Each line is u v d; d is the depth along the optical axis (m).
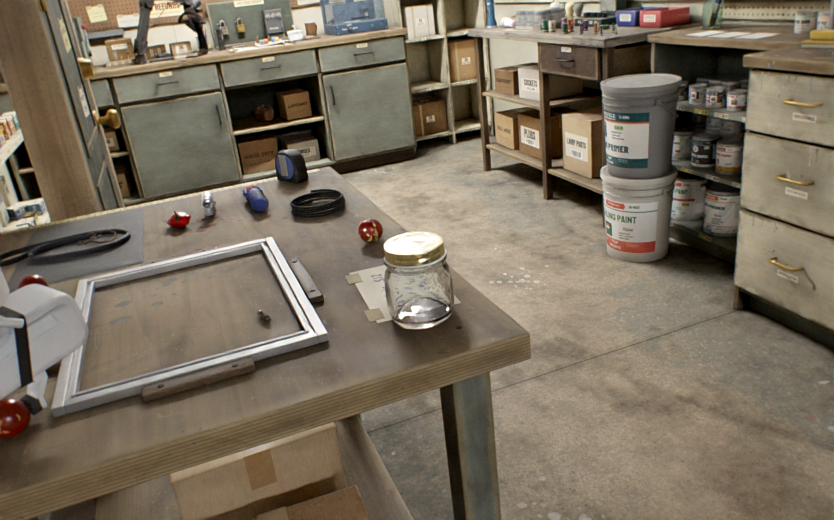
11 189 4.024
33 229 1.356
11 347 0.656
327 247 1.086
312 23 4.835
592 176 3.494
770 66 2.058
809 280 2.111
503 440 1.929
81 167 1.493
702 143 2.857
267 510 1.259
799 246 2.117
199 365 0.756
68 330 0.705
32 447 0.664
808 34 2.409
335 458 1.284
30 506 0.616
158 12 4.571
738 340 2.275
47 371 0.800
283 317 0.870
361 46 4.550
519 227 3.472
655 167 2.766
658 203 2.819
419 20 4.928
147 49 4.478
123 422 0.688
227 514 1.227
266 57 4.350
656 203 2.816
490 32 3.921
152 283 1.024
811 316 2.135
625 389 2.090
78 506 1.789
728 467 1.733
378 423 2.067
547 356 2.313
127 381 0.744
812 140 1.989
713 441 1.829
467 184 4.264
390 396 0.723
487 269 3.033
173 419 0.683
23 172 4.086
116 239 1.240
